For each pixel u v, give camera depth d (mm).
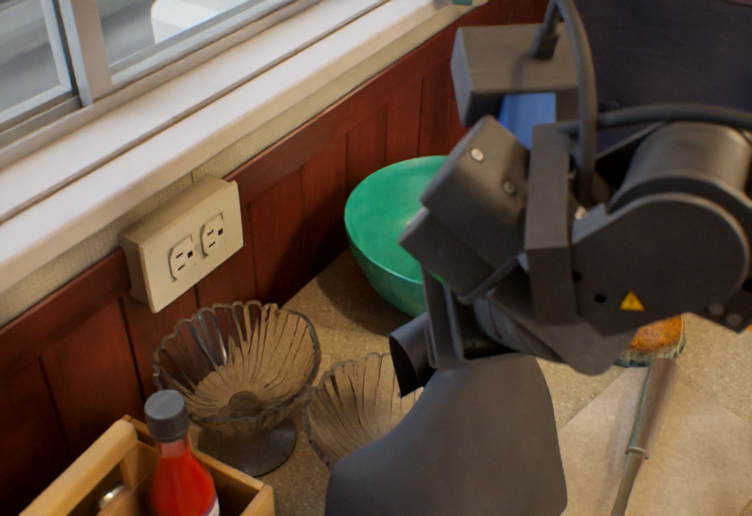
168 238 678
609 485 721
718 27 1237
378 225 940
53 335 642
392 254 941
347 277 939
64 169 611
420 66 1009
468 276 401
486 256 390
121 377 741
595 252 347
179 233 687
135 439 572
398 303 829
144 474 604
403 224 964
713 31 1243
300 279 957
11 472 665
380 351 848
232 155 763
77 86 678
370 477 586
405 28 873
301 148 848
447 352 498
